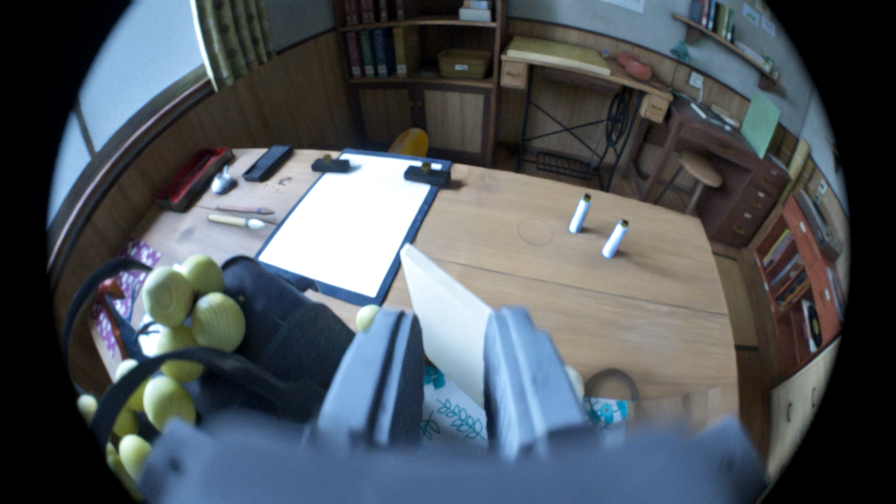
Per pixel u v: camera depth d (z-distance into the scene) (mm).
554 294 404
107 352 288
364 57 1373
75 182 281
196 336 130
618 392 307
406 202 525
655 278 412
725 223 1247
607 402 299
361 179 574
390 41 1351
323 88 1357
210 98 727
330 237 476
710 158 1381
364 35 1265
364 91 1534
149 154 547
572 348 351
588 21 1129
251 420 147
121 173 449
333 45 1297
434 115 1568
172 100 606
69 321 55
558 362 56
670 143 1086
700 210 1508
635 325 364
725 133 916
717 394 271
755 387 769
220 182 568
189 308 136
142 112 498
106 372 377
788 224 838
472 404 312
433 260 447
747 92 928
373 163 609
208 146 795
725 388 274
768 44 554
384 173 584
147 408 85
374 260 444
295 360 183
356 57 1379
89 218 342
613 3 988
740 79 902
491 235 477
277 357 167
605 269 428
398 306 399
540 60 1051
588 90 1444
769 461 421
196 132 720
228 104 821
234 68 740
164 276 121
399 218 500
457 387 326
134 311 367
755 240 1252
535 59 1054
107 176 385
